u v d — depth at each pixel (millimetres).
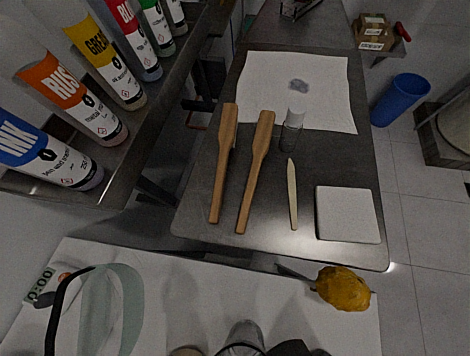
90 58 196
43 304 218
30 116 225
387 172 1314
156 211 524
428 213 1186
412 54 1156
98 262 265
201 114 728
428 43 1089
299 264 1074
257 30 435
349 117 315
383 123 1427
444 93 1357
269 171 276
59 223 276
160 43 300
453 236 1124
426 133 1363
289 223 243
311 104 331
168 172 555
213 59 431
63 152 176
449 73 1224
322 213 236
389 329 940
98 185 221
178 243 703
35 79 151
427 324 946
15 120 142
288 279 252
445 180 1280
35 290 235
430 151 1304
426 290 1008
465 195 1232
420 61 1185
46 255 266
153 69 281
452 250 1091
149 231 506
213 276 255
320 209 238
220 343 224
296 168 278
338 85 350
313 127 308
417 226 1152
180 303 242
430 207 1202
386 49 983
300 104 217
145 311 239
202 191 265
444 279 1029
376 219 232
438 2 924
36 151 155
